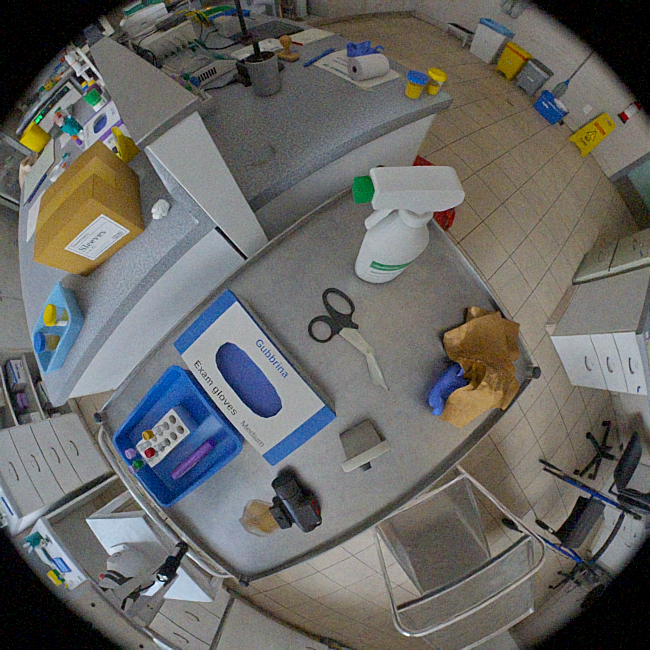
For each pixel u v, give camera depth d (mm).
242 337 313
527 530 457
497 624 393
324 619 1072
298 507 324
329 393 375
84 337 340
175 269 405
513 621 388
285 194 433
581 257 1287
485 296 386
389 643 1020
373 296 386
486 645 802
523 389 359
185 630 522
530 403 1210
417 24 1542
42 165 380
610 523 880
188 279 466
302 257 390
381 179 152
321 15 1359
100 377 446
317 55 393
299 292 386
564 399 1208
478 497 1166
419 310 384
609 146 1096
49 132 405
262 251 377
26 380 831
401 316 384
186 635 491
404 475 364
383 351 380
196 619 639
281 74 385
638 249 674
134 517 402
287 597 1099
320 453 368
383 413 373
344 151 394
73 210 214
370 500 361
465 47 1505
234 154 364
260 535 354
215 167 231
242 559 347
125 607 206
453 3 1042
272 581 1114
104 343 379
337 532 355
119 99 141
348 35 1475
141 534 396
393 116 372
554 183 1336
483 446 1193
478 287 387
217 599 882
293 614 1078
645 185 943
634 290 626
